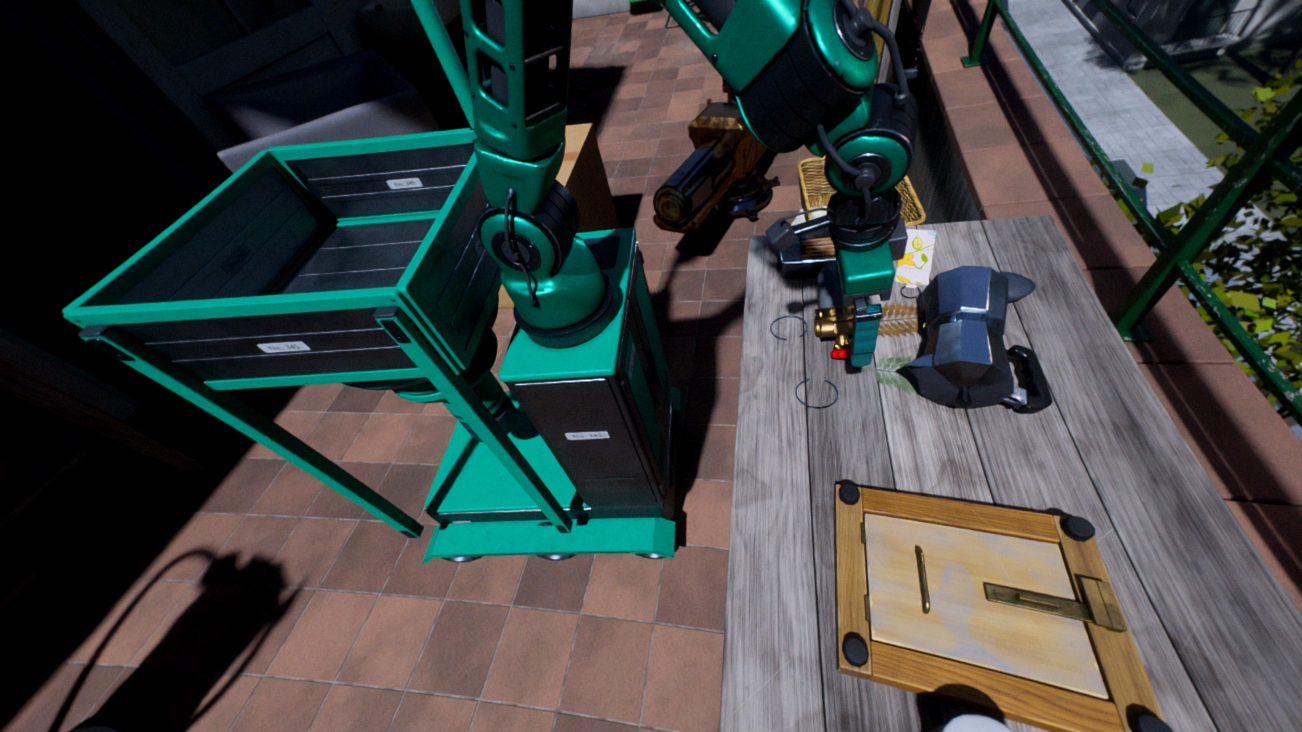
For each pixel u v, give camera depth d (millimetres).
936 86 1675
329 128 1884
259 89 2220
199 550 1654
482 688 1257
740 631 570
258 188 984
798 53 375
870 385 750
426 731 1224
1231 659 506
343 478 1072
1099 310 772
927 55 1806
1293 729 476
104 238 3130
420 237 1036
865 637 523
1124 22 1005
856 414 722
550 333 820
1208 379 883
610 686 1209
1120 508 596
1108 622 497
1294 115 684
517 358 855
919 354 772
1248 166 732
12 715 1442
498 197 673
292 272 1013
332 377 800
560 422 934
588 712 1186
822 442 702
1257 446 807
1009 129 1436
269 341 740
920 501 600
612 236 1042
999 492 624
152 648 1481
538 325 822
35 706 1444
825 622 563
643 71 3644
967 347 648
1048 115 1443
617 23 4376
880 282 520
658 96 3341
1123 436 647
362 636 1389
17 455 1641
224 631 1471
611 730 1158
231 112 2213
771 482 676
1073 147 1335
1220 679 498
